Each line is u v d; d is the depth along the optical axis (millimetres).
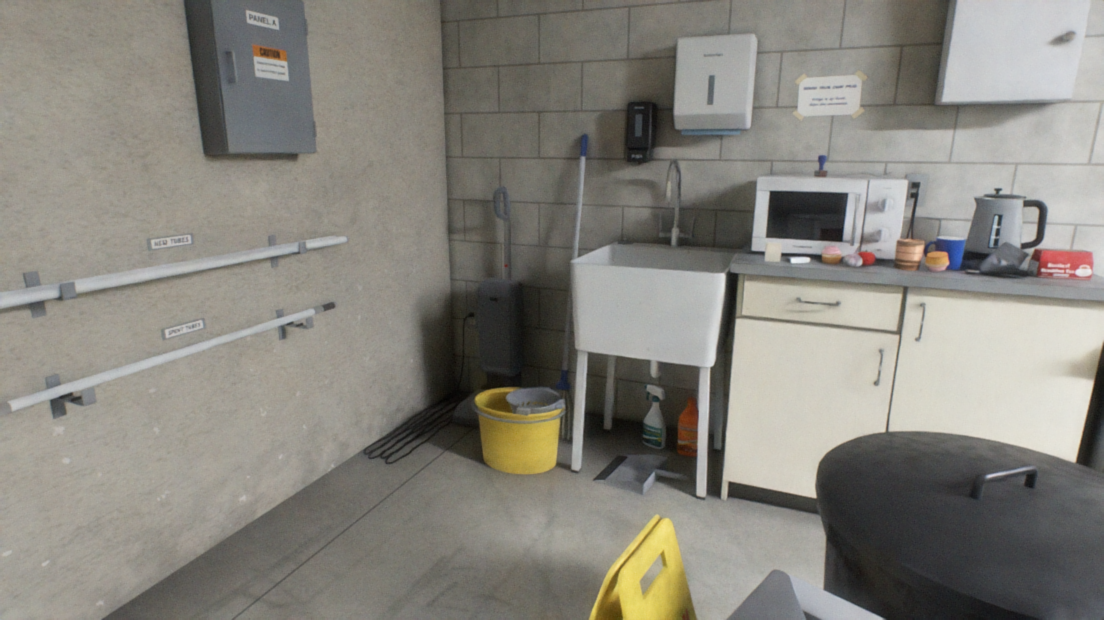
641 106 2536
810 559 1977
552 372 3087
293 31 1987
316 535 2085
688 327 2159
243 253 1927
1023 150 2161
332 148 2336
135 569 1786
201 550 1984
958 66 2057
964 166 2238
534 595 1810
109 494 1696
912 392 1959
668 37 2525
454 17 2863
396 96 2652
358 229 2515
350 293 2509
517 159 2901
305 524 2145
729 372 2741
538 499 2308
